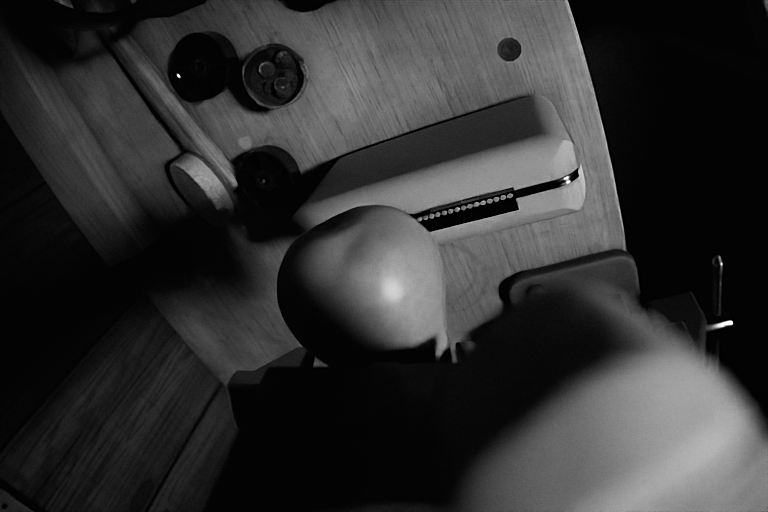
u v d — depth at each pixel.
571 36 0.286
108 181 0.433
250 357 0.587
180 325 0.585
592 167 0.338
